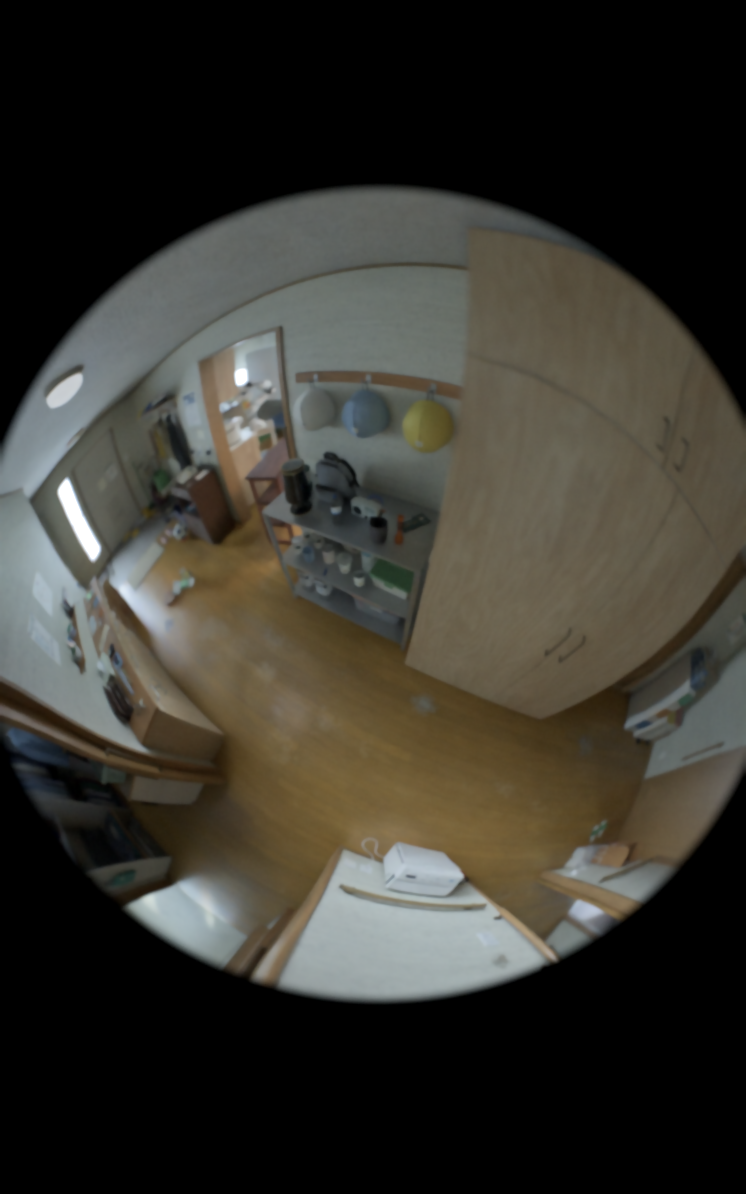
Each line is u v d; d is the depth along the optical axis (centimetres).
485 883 83.4
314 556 185.4
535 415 43.6
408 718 173.5
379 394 106.3
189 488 189.0
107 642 101.5
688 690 59.8
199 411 154.4
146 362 59.5
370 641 204.0
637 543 47.0
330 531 138.2
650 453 26.2
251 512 283.0
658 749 96.6
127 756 51.2
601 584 65.5
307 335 83.7
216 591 225.8
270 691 180.8
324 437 141.3
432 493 141.2
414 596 141.1
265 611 215.9
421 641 152.1
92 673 70.9
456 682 174.3
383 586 167.3
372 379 98.9
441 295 45.8
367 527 139.7
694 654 66.8
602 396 26.7
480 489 68.4
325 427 135.1
